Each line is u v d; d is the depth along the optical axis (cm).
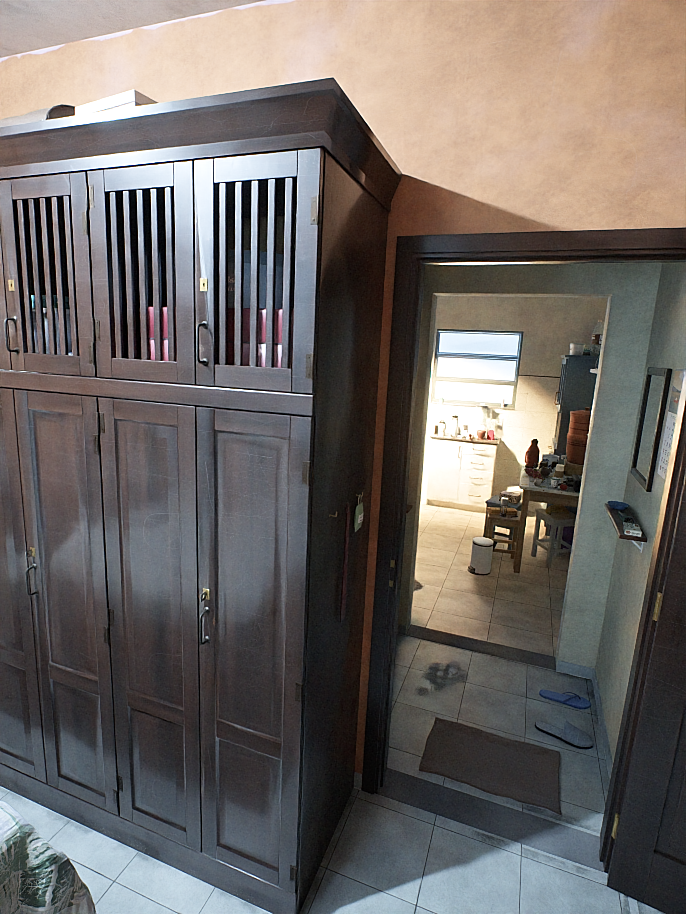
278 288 144.1
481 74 152.8
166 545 153.1
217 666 154.9
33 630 181.9
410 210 166.8
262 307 143.1
